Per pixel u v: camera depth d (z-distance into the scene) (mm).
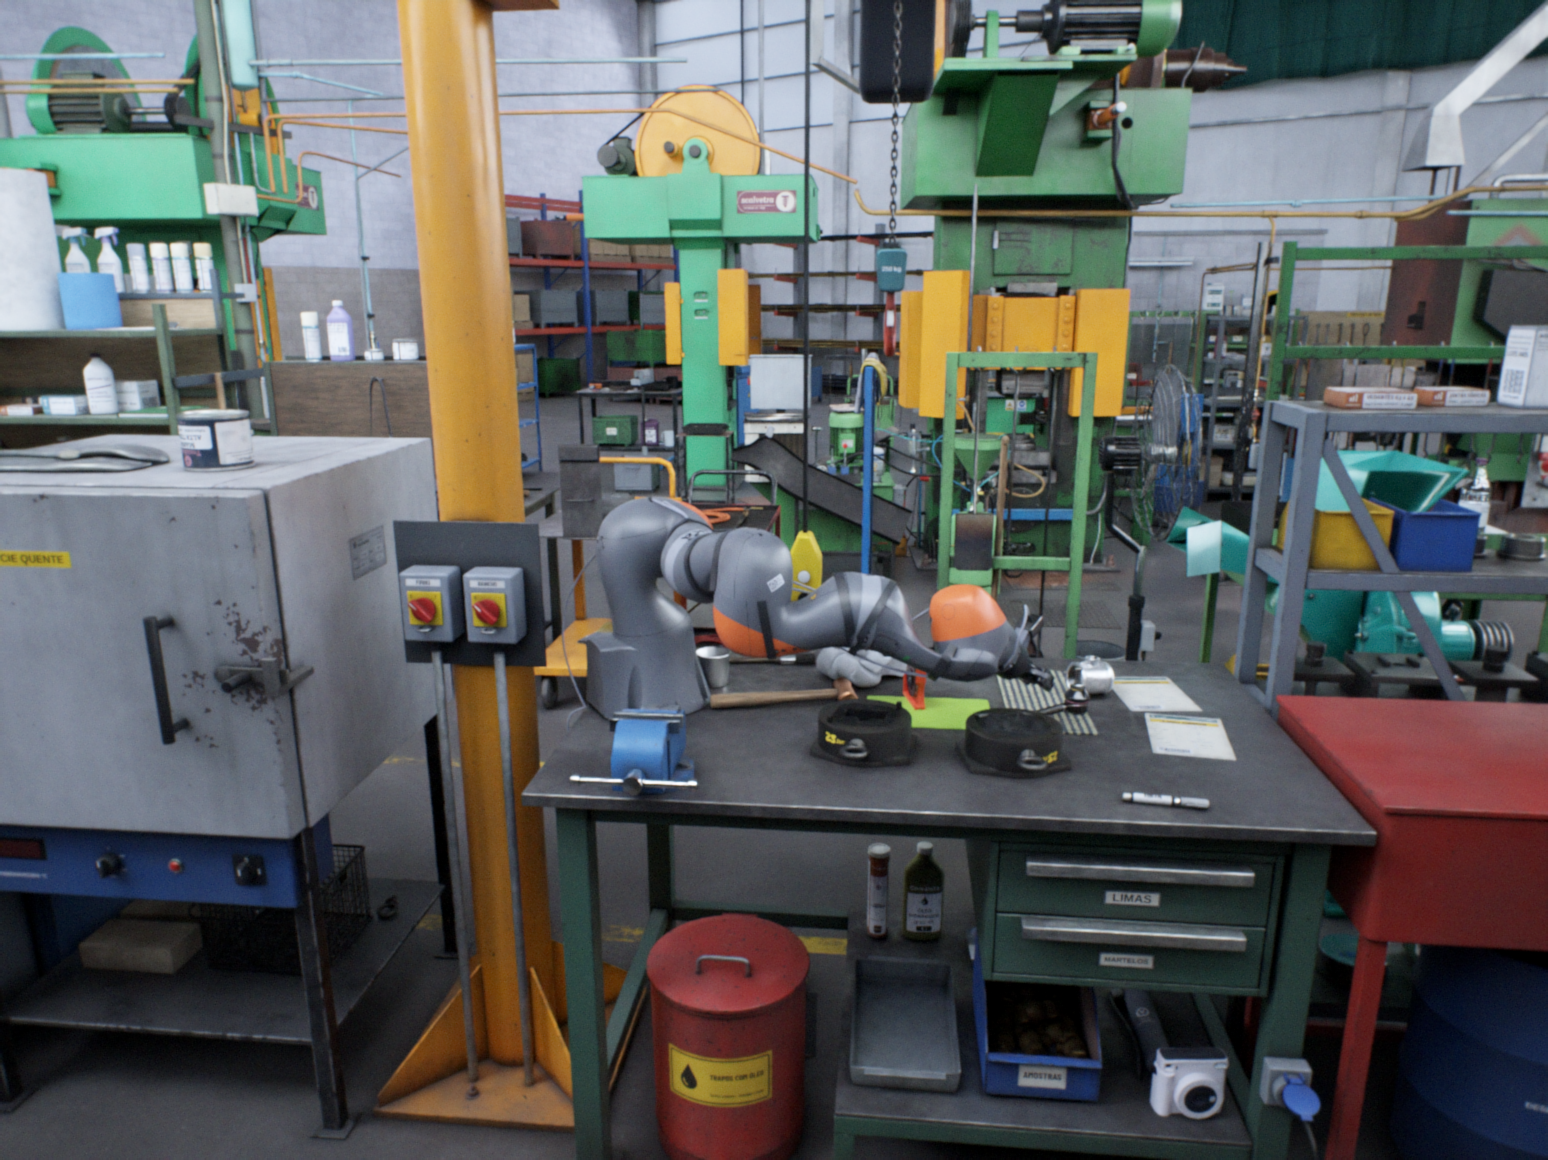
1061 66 5516
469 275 2047
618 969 2714
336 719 2225
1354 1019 1903
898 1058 2248
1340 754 1981
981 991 2228
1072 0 5551
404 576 2120
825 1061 2538
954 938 2674
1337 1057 2545
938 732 2183
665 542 2157
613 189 9491
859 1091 2158
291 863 2143
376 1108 2369
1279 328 3542
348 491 2251
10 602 2013
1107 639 5679
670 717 1915
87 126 7159
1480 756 1970
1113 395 6797
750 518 4885
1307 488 2223
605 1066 2169
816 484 6556
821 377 18992
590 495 4420
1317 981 2598
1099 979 1969
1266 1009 1969
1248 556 2518
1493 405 2303
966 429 6652
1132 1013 2331
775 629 1895
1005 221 6668
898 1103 2125
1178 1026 2347
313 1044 2273
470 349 2080
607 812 1989
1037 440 7822
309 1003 2247
